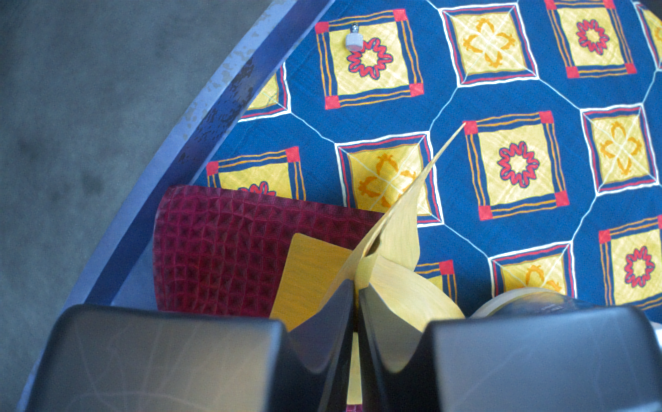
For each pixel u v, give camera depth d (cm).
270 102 28.3
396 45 27.8
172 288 26.9
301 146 27.8
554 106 26.2
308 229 25.1
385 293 16.4
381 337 8.5
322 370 6.1
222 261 27.0
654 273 24.6
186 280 27.5
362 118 27.6
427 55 27.5
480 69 27.0
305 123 27.9
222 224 27.2
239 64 24.8
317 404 5.5
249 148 28.2
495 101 26.8
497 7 27.3
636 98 25.7
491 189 26.3
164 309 25.7
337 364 7.5
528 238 25.8
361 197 27.2
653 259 24.7
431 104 27.2
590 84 26.1
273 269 25.8
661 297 24.3
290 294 25.1
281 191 27.7
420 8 27.8
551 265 25.5
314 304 24.7
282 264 25.6
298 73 28.3
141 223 25.9
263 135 28.1
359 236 24.7
